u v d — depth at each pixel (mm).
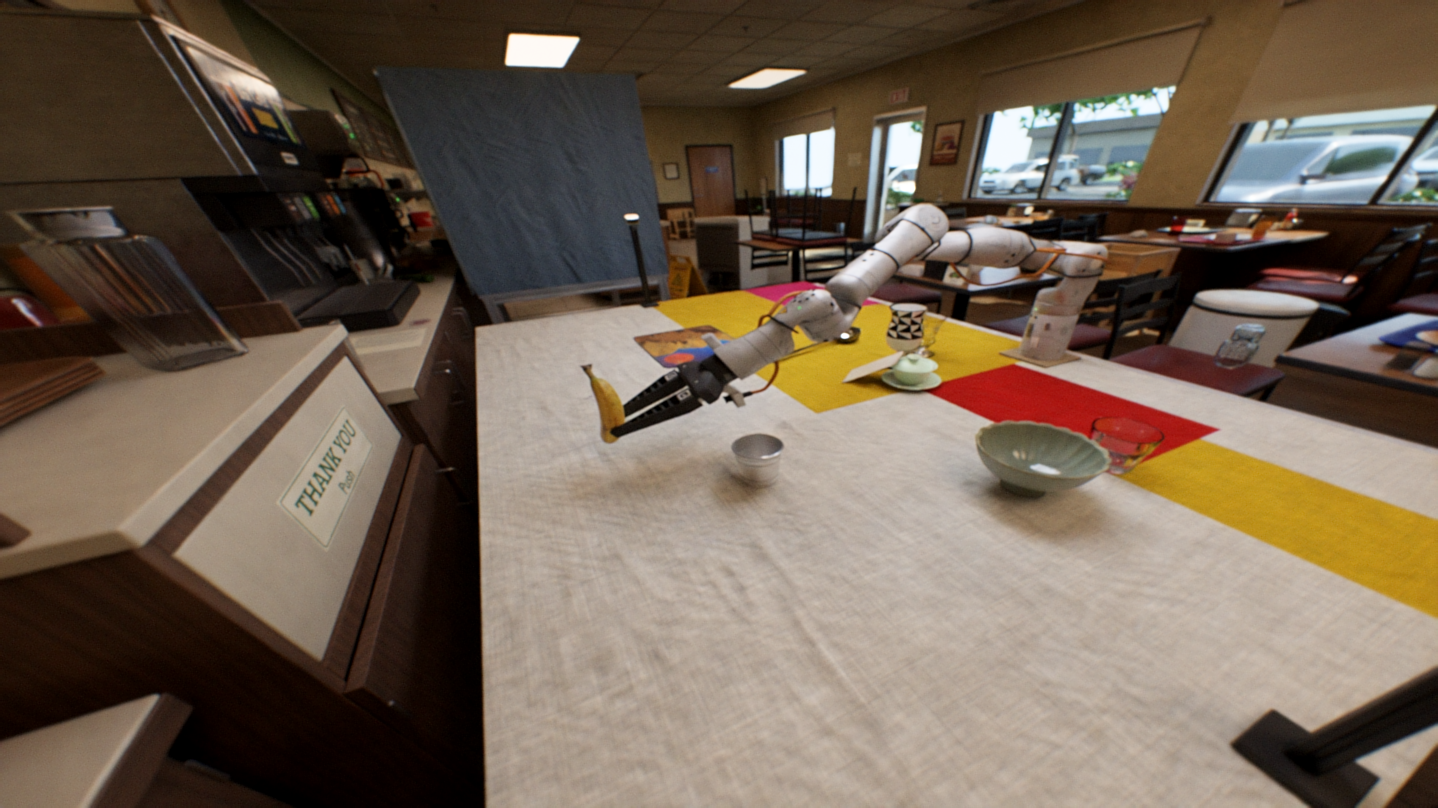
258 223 1160
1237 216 3375
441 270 2342
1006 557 568
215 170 1066
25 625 342
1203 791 351
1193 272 3861
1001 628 481
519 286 2185
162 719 369
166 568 363
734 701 426
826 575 555
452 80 1708
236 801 440
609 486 737
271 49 3312
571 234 2147
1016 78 4544
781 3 3698
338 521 618
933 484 706
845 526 630
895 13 4058
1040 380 1029
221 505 440
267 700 466
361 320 1338
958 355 1187
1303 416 846
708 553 596
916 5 3900
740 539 616
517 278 2162
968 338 1302
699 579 557
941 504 663
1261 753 363
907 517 641
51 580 332
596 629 501
